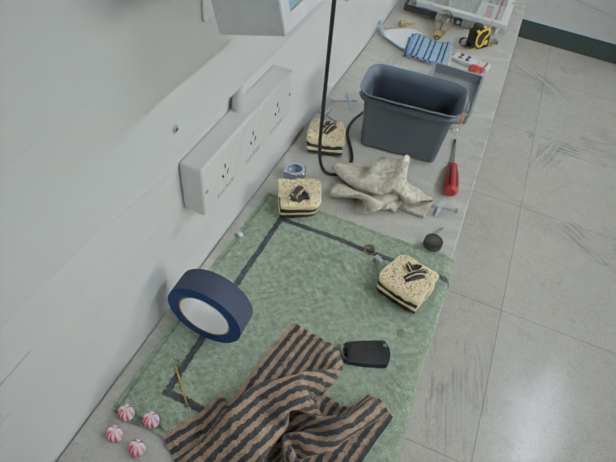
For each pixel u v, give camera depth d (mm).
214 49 543
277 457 642
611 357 1735
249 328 770
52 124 363
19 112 332
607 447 1519
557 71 3061
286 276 842
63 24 340
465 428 1522
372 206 932
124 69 416
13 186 350
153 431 656
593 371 1692
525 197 2253
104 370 665
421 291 796
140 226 621
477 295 1863
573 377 1670
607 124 2719
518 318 1810
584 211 2228
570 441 1522
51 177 382
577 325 1812
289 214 917
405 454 1455
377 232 927
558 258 2024
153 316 748
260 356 741
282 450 624
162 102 487
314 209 911
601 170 2439
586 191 2322
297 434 631
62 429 616
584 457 1493
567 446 1511
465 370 1653
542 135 2589
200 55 521
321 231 916
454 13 1502
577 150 2531
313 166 1040
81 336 584
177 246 740
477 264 1964
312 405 633
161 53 456
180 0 454
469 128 1182
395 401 711
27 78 328
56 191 392
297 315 794
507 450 1488
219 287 676
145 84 451
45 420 574
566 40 3224
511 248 2037
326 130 1049
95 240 543
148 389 692
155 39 441
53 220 401
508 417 1557
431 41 1441
